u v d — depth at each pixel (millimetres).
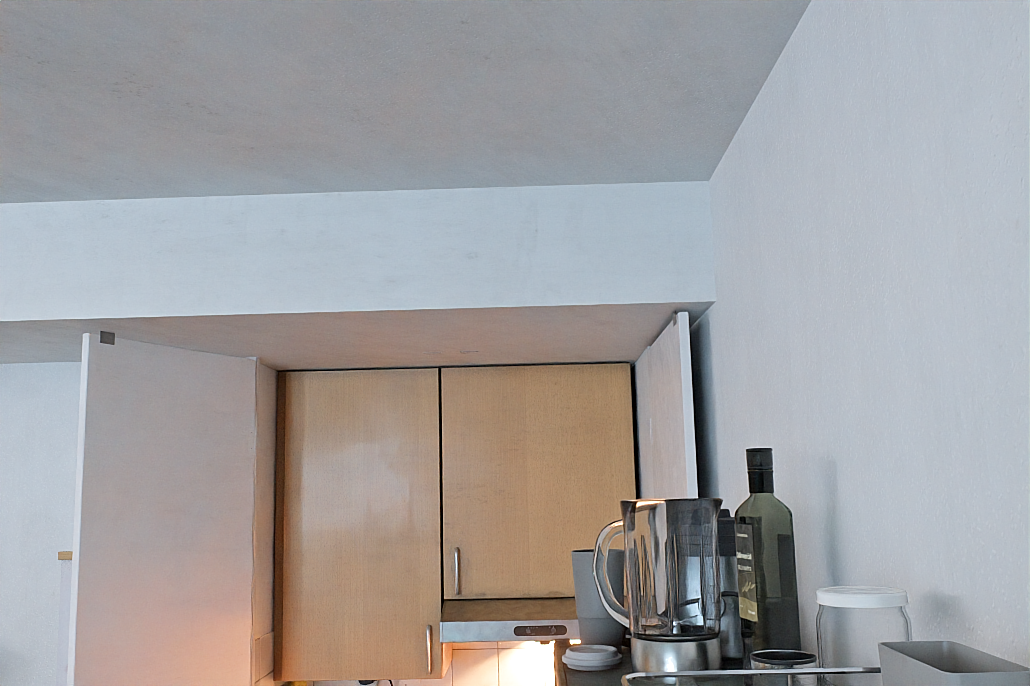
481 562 2723
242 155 1763
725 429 1874
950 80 843
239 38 1311
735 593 1337
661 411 2284
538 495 2749
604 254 1955
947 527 875
